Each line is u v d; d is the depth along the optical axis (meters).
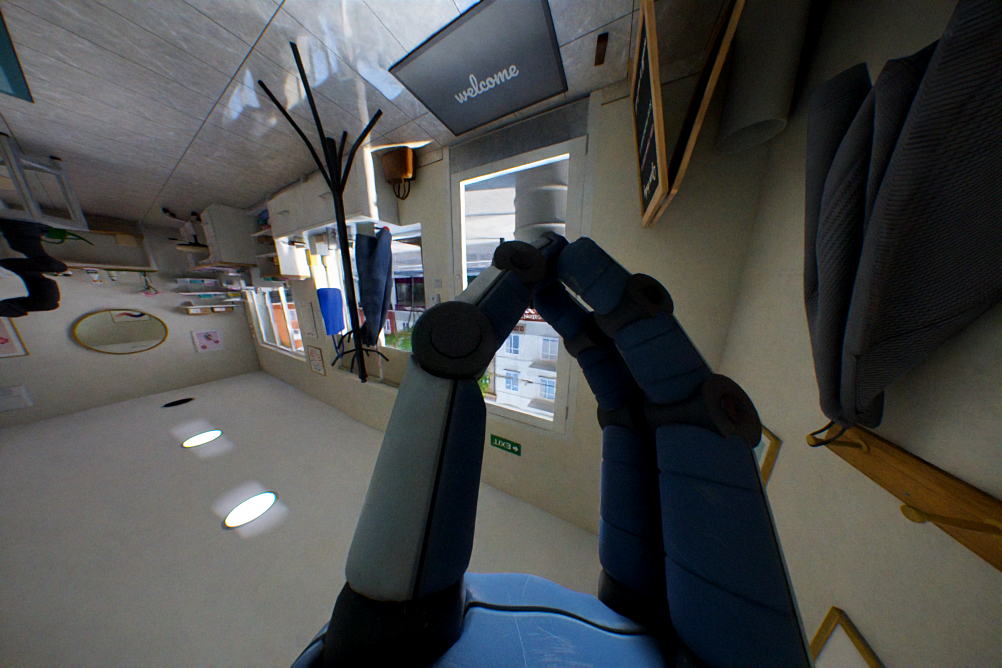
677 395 0.051
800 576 0.542
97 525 1.539
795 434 0.610
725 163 0.912
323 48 0.878
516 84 1.035
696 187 0.970
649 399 0.059
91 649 1.000
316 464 2.169
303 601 1.196
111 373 3.149
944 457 0.340
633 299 0.056
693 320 1.070
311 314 2.952
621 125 1.049
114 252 3.083
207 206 2.599
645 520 0.054
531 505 1.794
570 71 0.972
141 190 2.157
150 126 1.295
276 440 2.497
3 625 1.059
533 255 0.068
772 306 0.754
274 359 4.090
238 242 2.690
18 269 1.487
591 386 0.079
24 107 1.143
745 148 0.837
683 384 0.050
